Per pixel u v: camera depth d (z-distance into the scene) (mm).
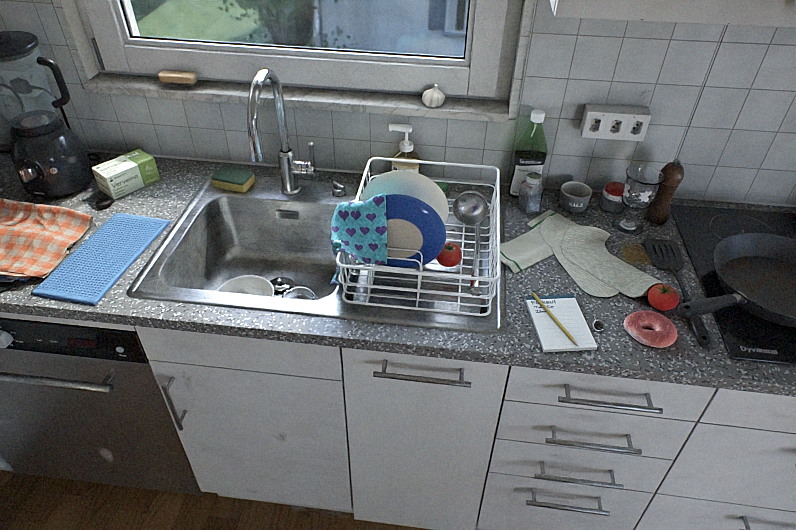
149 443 1569
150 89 1499
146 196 1502
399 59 1436
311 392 1317
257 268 1569
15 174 1572
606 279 1270
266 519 1787
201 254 1467
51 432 1595
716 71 1315
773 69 1298
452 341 1134
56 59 1503
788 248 1311
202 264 1475
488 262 1315
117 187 1478
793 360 1103
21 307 1201
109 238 1359
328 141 1555
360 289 1250
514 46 1390
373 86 1477
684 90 1350
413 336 1143
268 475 1585
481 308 1183
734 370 1089
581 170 1515
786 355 1112
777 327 1168
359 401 1316
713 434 1230
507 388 1220
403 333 1148
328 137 1547
